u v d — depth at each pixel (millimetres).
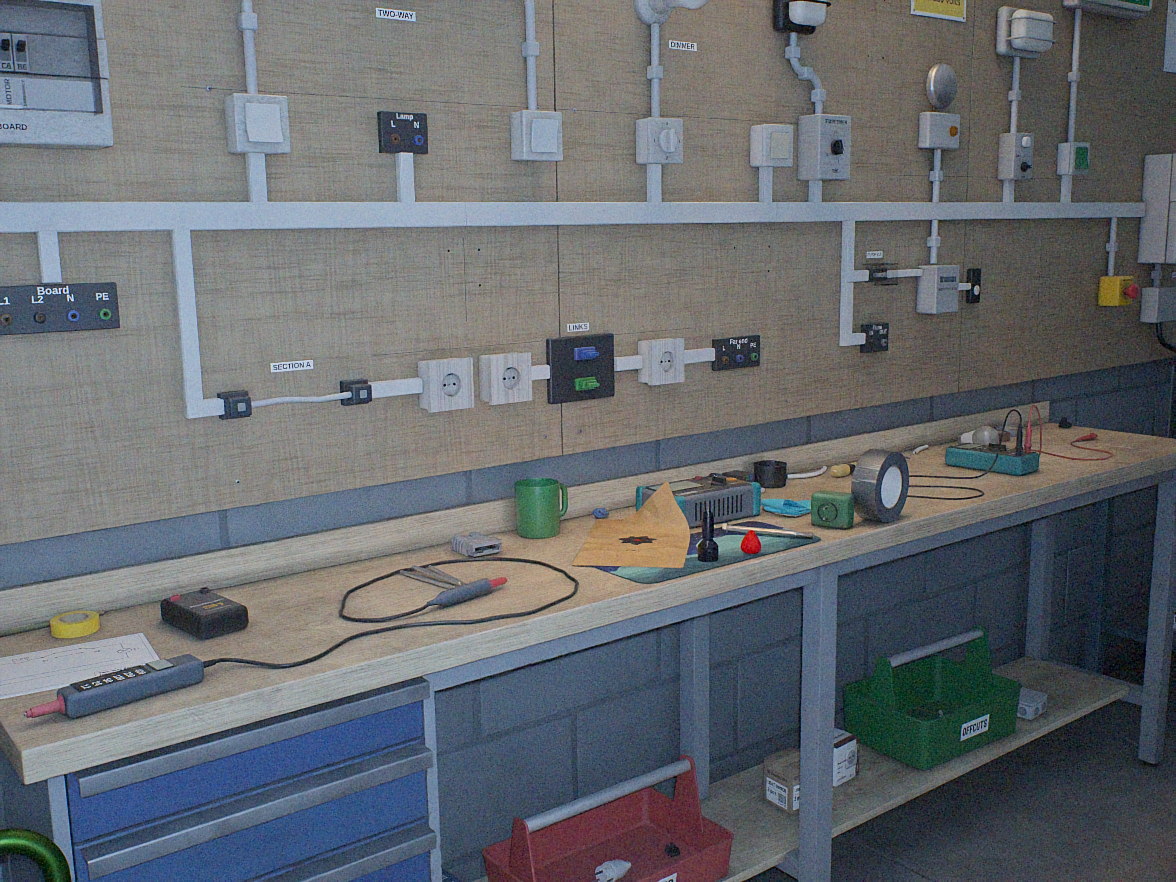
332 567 1916
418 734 1601
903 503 2175
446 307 1961
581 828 2260
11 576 1640
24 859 1503
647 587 1779
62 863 1211
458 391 1950
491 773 2205
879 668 2628
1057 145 2994
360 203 1823
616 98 2118
